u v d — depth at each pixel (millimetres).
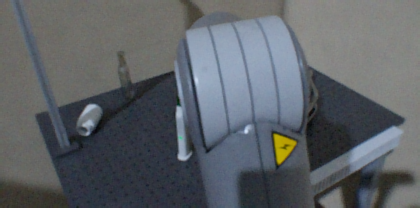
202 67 257
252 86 257
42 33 995
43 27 989
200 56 260
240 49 261
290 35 274
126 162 865
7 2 913
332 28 1299
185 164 854
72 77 1103
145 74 1248
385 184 1333
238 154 268
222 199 283
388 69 1164
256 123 262
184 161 863
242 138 265
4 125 1055
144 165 855
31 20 964
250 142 265
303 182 285
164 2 1160
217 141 277
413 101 1127
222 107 258
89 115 949
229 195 278
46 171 1207
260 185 269
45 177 1215
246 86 256
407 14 1051
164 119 1003
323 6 1300
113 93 1120
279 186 272
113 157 880
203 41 268
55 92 1095
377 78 1210
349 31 1242
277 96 262
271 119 268
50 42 1018
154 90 1129
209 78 255
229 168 273
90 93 1163
